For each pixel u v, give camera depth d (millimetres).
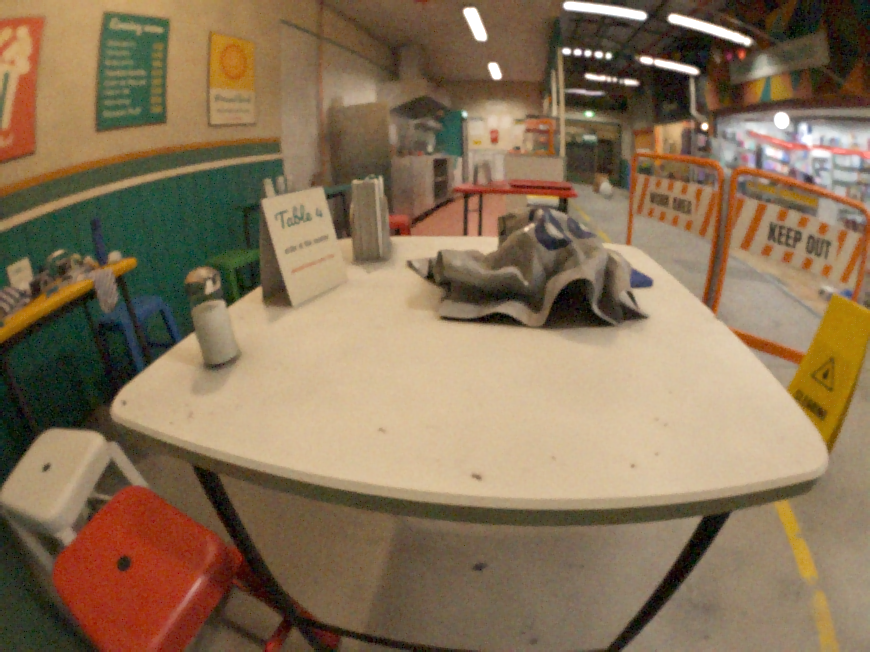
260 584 431
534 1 2817
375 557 834
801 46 2081
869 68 1113
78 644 302
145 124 1369
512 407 245
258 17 1942
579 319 366
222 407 245
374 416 241
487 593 734
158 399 248
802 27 1883
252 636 577
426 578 779
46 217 909
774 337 1775
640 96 9629
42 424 932
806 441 170
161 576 319
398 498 184
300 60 2650
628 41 6961
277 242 397
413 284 470
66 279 738
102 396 1333
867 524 516
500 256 392
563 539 859
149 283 1650
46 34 506
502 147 7974
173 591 303
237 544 349
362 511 974
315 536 882
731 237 1187
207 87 1750
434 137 7578
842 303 730
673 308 387
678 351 299
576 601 684
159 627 248
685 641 507
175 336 1447
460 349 318
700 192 1288
